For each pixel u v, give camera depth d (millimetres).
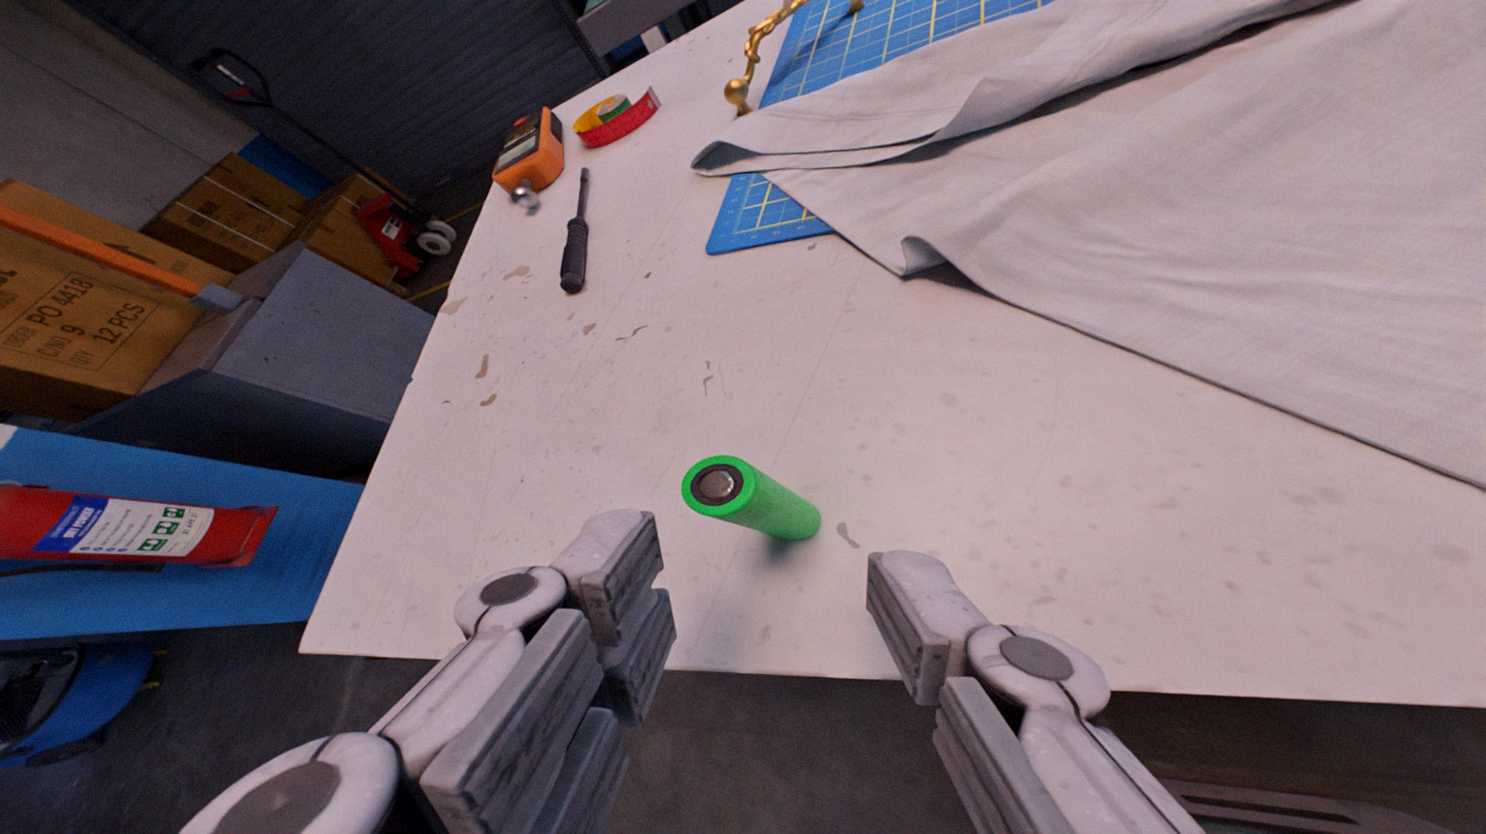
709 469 97
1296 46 135
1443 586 86
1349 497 97
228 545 947
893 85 229
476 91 2922
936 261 169
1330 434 103
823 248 207
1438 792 507
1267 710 586
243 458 1593
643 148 350
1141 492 113
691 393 196
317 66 2769
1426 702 81
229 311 1118
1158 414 119
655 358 217
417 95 2935
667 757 856
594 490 191
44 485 799
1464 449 92
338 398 1210
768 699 833
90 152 2532
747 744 811
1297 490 101
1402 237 115
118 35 2561
